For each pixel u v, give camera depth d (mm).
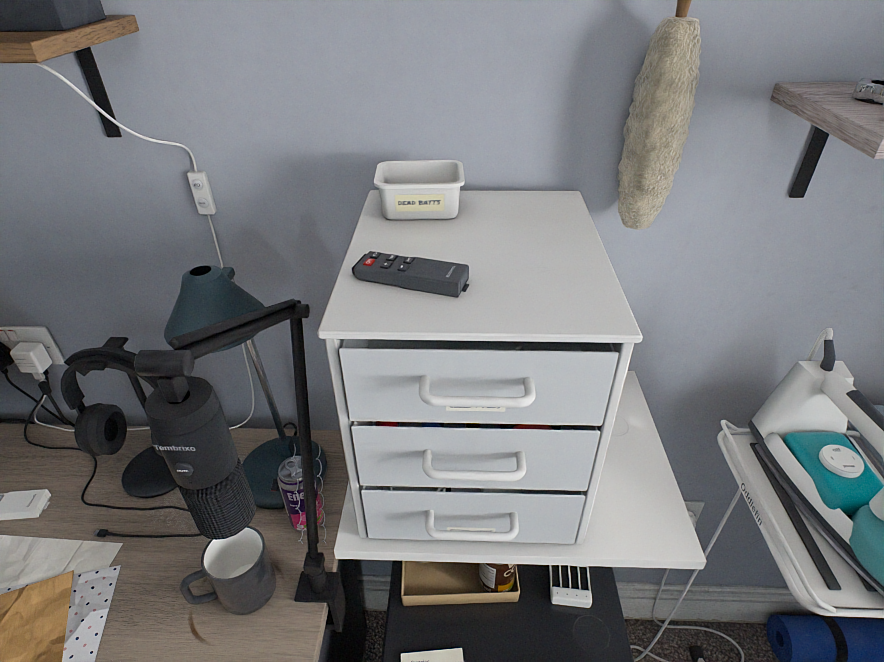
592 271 577
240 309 649
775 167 747
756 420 793
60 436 1021
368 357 515
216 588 709
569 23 654
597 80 691
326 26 666
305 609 755
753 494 730
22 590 778
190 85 713
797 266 836
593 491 629
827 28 647
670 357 951
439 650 926
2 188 810
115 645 720
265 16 662
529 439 573
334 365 530
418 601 987
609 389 527
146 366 353
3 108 740
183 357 354
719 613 1424
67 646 718
